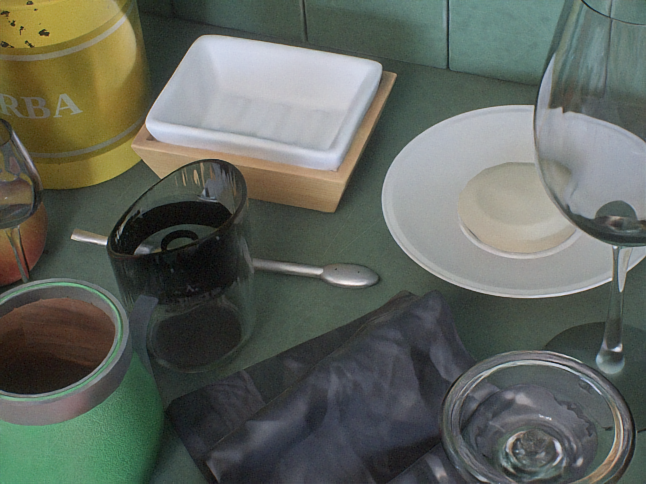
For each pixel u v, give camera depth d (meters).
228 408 0.677
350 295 0.730
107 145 0.789
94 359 0.651
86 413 0.576
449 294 0.725
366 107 0.769
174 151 0.765
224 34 0.902
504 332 0.704
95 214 0.788
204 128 0.757
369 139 0.810
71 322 0.624
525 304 0.717
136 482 0.614
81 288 0.605
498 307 0.716
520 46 0.825
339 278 0.729
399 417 0.621
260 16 0.887
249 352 0.706
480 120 0.794
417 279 0.734
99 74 0.757
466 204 0.742
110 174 0.803
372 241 0.757
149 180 0.805
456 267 0.716
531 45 0.821
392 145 0.813
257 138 0.749
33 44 0.731
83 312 0.614
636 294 0.716
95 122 0.775
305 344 0.703
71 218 0.787
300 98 0.809
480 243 0.739
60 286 0.607
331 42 0.879
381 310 0.661
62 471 0.586
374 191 0.786
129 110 0.788
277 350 0.706
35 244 0.729
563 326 0.704
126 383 0.591
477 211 0.735
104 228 0.779
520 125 0.792
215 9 0.897
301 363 0.695
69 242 0.773
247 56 0.811
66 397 0.562
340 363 0.611
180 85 0.791
